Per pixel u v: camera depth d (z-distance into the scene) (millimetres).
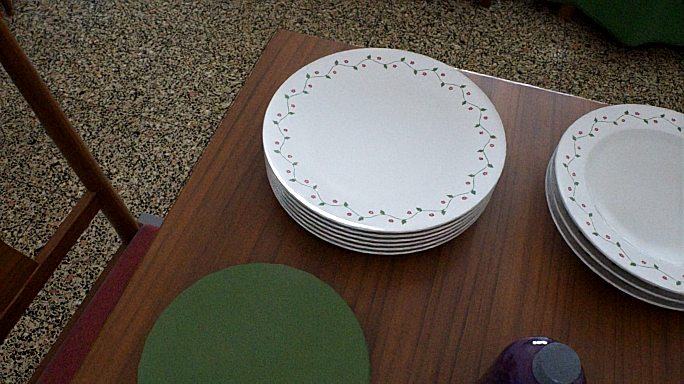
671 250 492
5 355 1203
